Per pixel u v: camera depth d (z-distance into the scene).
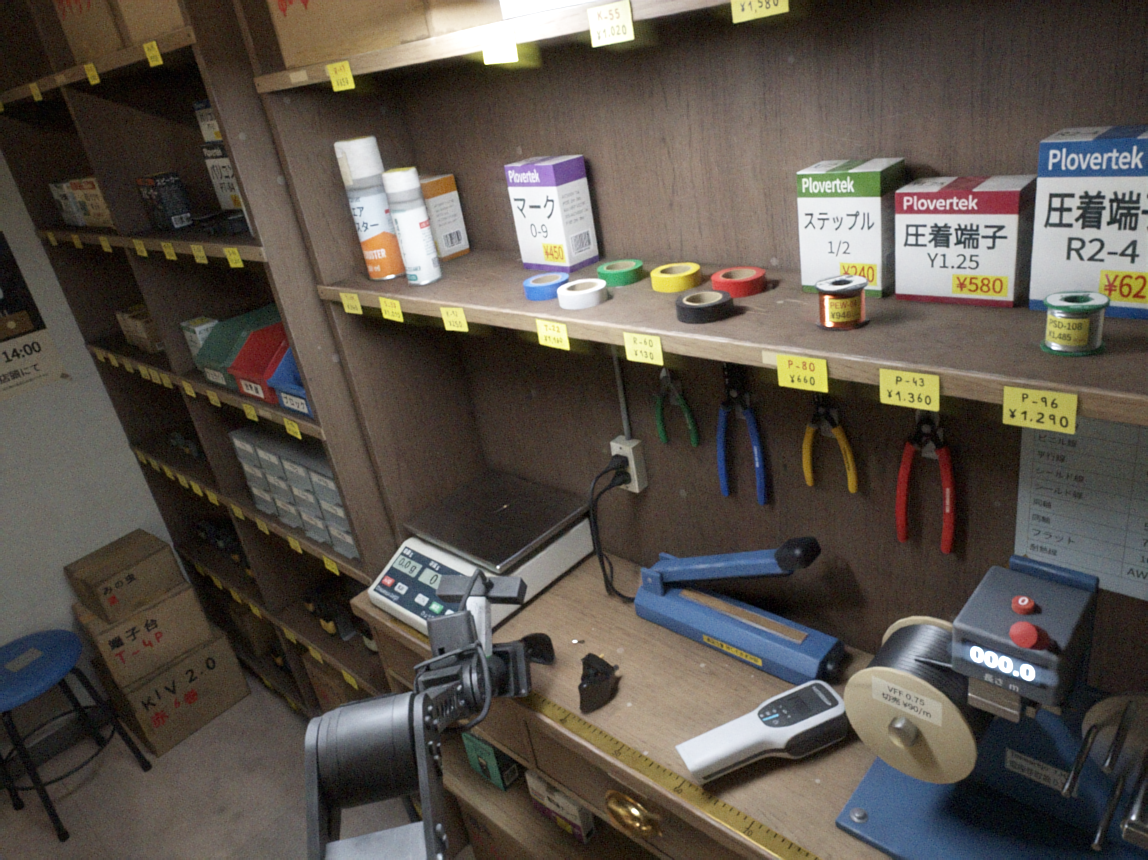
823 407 1.018
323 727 0.568
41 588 2.308
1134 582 0.862
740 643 1.172
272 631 2.538
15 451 2.205
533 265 1.188
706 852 1.034
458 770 1.628
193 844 2.039
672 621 1.256
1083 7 0.694
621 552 1.462
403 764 0.553
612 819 1.117
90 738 2.457
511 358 1.448
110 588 2.200
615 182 1.121
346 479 1.465
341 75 1.051
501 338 1.444
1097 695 0.788
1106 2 0.682
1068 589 0.754
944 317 0.766
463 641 1.024
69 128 2.144
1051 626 0.716
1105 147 0.658
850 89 0.854
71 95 1.598
